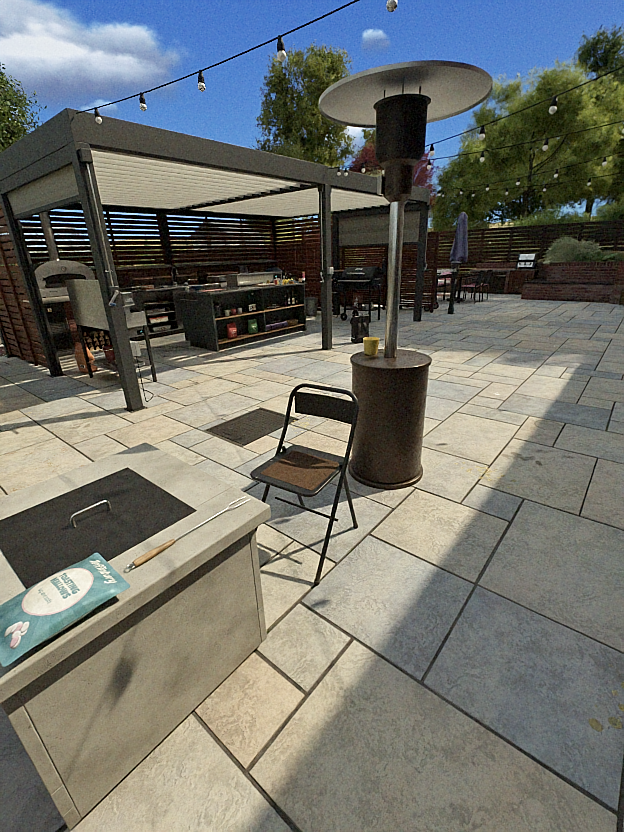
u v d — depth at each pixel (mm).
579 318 8170
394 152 1900
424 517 2201
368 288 8367
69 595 869
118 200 6148
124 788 1104
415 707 1279
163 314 8125
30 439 3378
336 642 1507
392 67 1549
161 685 1132
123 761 1085
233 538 1170
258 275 7347
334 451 2980
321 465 1870
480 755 1148
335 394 4202
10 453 3135
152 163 3925
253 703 1309
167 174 4461
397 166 1953
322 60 35985
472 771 1113
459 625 1555
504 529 2084
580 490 2391
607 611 1589
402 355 2409
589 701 1274
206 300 6088
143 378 5040
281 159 4645
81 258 7000
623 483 2443
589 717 1230
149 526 1184
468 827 1003
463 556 1910
